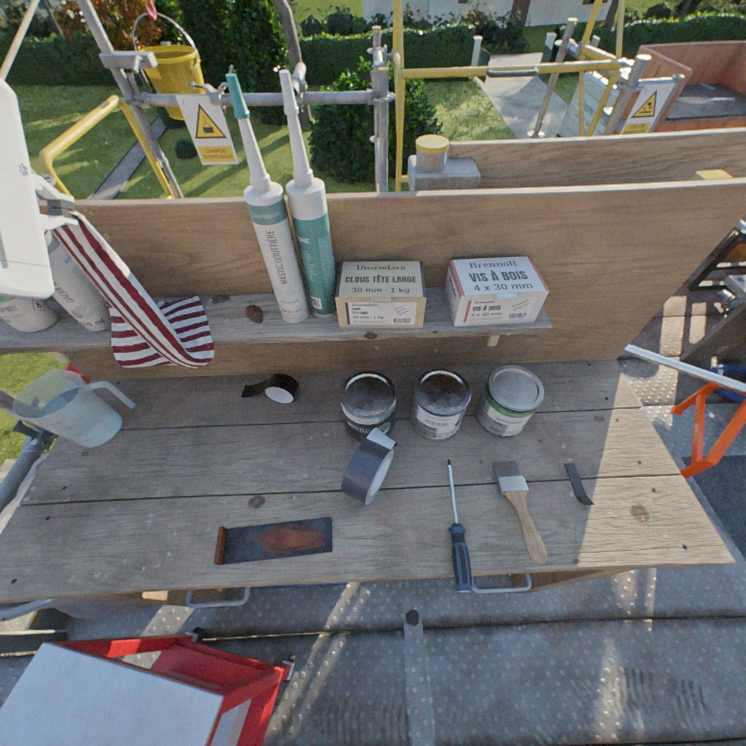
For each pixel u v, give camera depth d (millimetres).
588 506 649
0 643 1022
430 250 585
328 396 803
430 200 515
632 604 1266
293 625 1236
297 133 391
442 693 1127
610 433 739
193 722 610
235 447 729
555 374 834
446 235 563
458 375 689
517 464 700
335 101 1721
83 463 711
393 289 537
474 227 553
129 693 634
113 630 1237
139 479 689
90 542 622
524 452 716
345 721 1091
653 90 1746
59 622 1222
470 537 620
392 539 620
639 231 571
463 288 537
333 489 675
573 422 756
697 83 2203
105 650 795
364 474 584
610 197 523
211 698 627
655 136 579
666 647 1195
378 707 1109
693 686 1139
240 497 666
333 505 656
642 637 1210
